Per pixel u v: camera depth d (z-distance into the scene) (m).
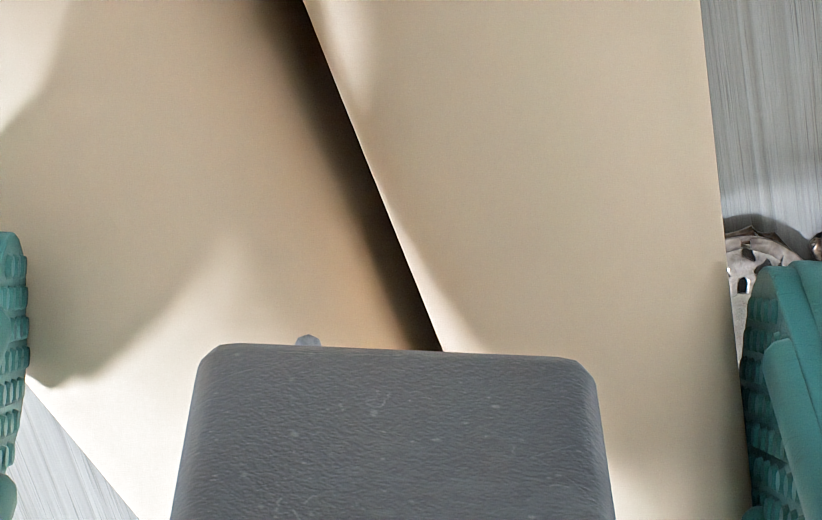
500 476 0.159
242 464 0.158
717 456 0.258
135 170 0.275
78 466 0.417
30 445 0.412
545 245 0.259
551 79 0.261
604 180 0.259
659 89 0.265
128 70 0.280
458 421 0.165
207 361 0.173
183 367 0.268
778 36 0.382
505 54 0.262
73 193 0.274
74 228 0.273
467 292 0.266
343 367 0.172
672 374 0.257
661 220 0.261
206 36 0.291
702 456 0.256
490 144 0.263
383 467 0.159
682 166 0.265
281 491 0.156
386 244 0.317
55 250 0.273
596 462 0.162
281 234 0.279
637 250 0.259
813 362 0.242
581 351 0.257
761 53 0.384
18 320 0.268
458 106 0.265
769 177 0.399
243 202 0.278
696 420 0.257
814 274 0.260
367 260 0.295
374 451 0.161
